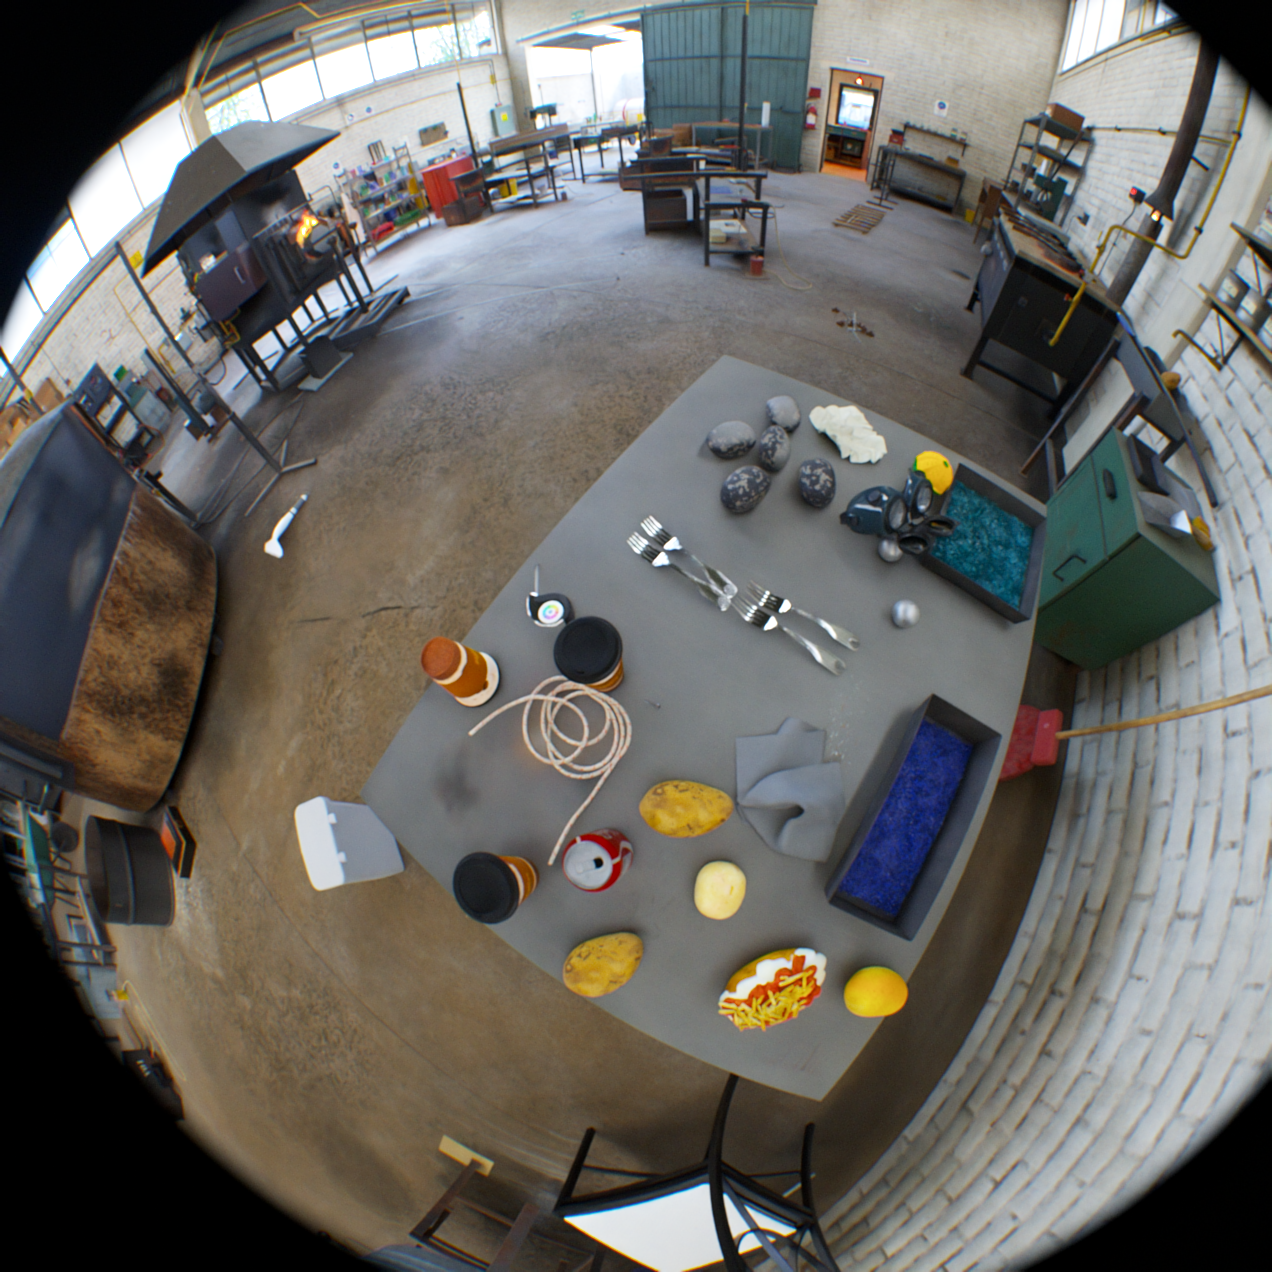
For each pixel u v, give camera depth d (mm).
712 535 690
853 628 618
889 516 610
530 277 2665
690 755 539
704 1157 470
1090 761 990
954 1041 720
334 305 3083
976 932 900
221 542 1587
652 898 454
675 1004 387
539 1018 808
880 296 2488
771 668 592
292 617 1374
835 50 2858
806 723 546
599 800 511
